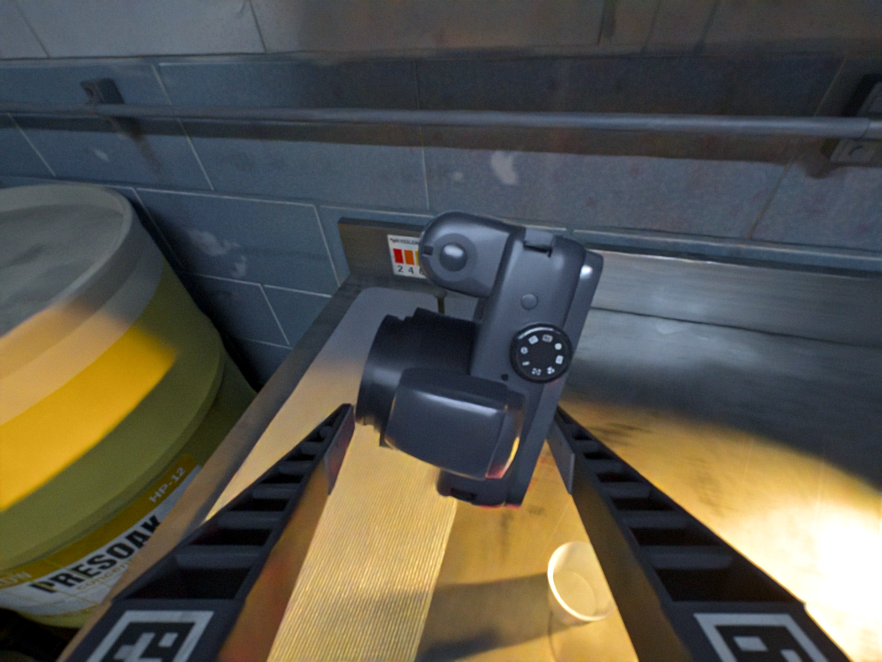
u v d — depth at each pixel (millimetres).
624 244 542
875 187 416
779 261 491
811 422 444
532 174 516
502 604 346
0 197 752
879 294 463
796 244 480
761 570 83
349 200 633
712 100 408
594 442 133
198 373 728
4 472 494
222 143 633
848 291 472
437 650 327
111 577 689
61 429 522
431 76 473
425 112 460
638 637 86
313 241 720
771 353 515
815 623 72
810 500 387
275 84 539
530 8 402
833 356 505
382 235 630
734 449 429
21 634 1006
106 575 680
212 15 502
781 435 436
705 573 88
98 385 547
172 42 543
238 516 102
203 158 666
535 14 404
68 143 741
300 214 685
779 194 446
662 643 76
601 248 537
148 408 622
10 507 519
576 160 488
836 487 394
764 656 66
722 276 506
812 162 417
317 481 123
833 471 405
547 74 436
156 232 843
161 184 739
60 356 500
